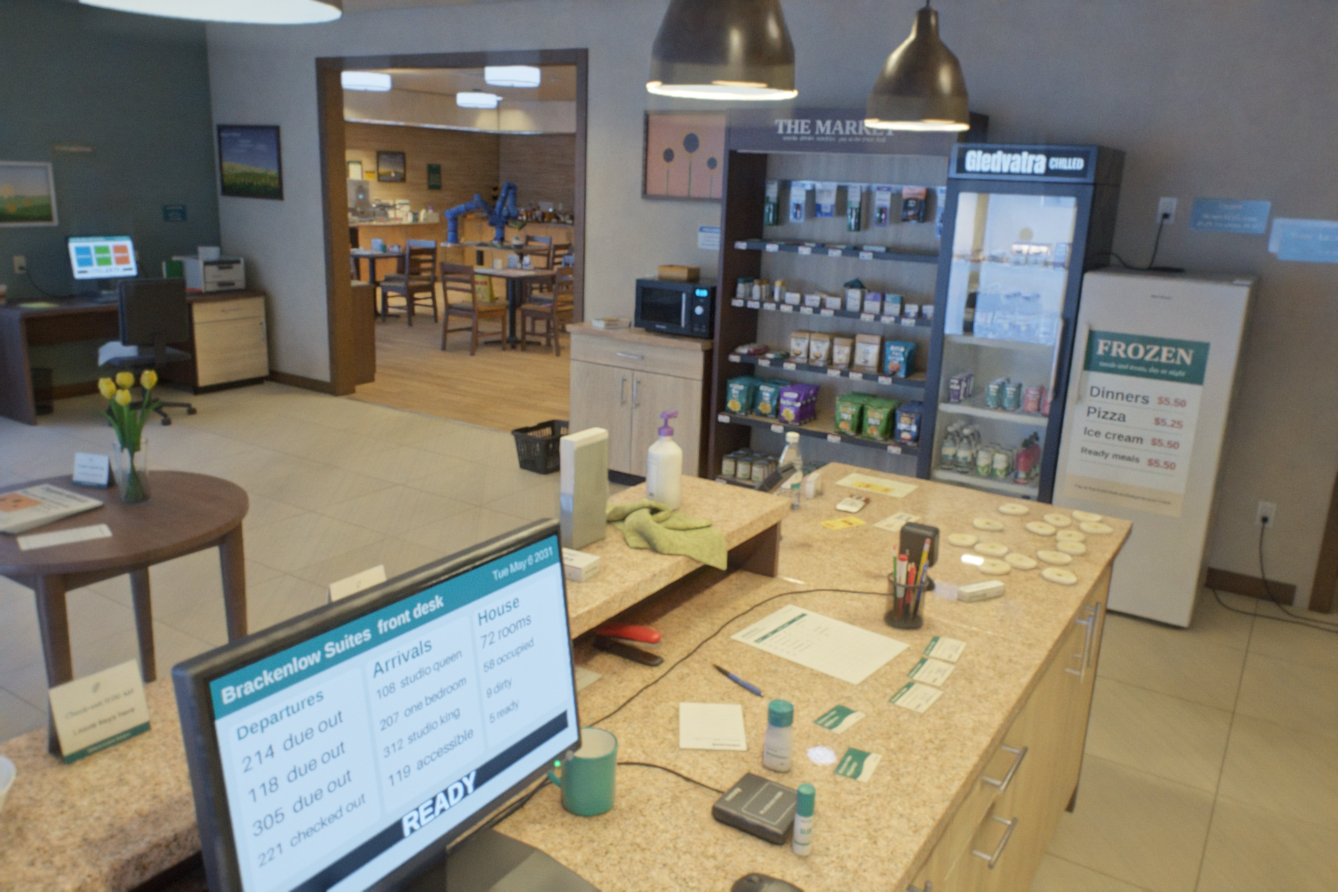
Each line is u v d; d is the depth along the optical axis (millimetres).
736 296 5447
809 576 2318
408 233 14886
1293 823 2990
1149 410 4125
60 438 6423
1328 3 4096
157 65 7615
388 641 1033
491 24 6385
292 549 4763
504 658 1180
